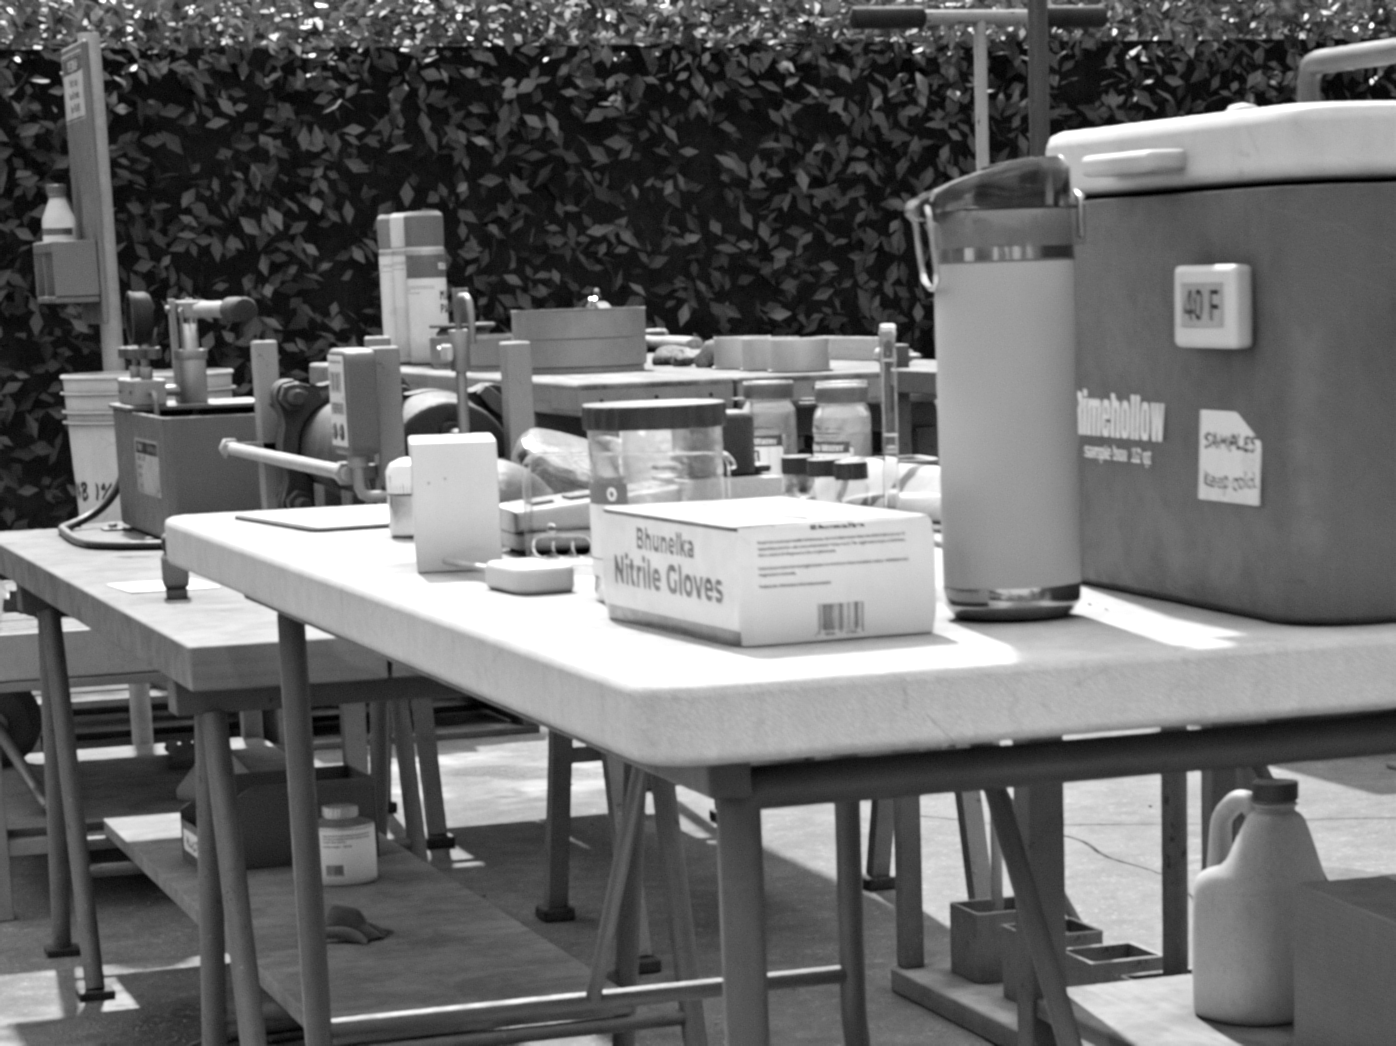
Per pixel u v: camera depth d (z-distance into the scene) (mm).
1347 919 2971
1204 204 1877
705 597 1866
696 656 1800
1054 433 1892
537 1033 3603
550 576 2173
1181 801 3911
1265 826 3190
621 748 1719
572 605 2099
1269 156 1794
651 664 1769
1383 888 3033
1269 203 1801
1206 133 1865
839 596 1846
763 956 1850
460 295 3656
